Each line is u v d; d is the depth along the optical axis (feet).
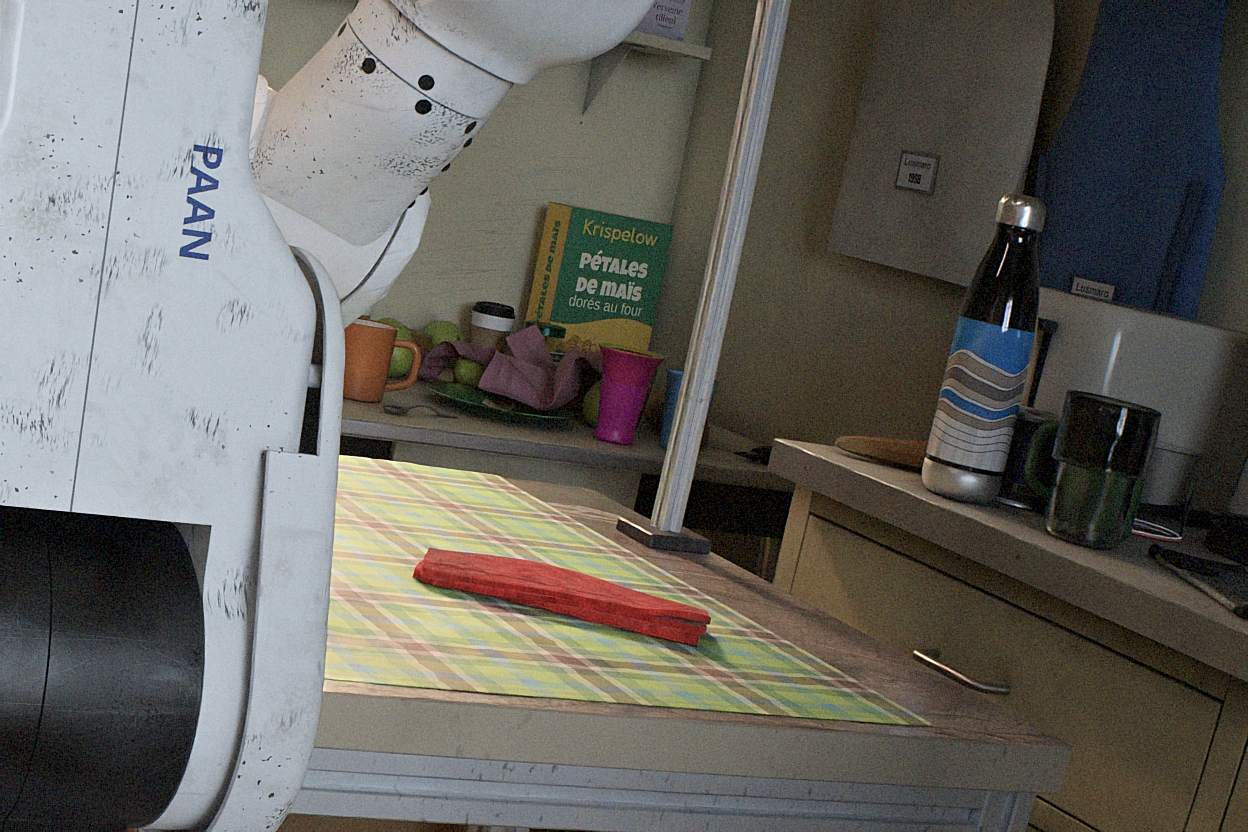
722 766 3.747
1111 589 4.566
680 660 4.135
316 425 2.733
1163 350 5.567
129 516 2.602
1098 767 4.687
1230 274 6.608
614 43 2.981
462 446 7.900
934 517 5.238
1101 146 6.990
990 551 5.006
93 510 2.586
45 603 2.563
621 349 8.423
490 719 3.599
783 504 8.592
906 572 5.502
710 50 9.509
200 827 2.771
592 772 3.718
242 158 2.587
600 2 2.913
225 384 2.617
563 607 4.353
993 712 4.142
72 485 2.573
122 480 2.592
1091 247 7.014
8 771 2.573
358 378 8.190
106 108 2.518
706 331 5.268
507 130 9.968
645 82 10.094
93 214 2.532
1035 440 5.228
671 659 4.131
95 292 2.547
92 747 2.584
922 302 8.303
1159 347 5.561
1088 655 4.767
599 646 4.139
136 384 2.580
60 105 2.500
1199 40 6.541
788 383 9.206
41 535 2.630
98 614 2.582
